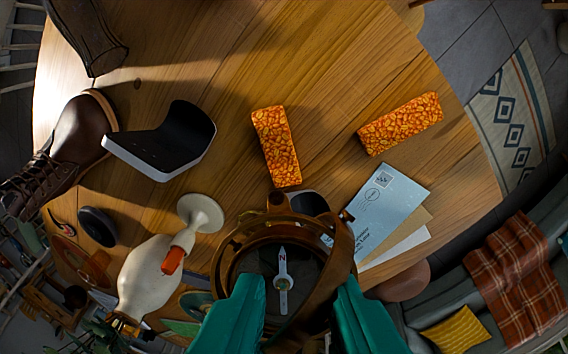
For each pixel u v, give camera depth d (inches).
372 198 12.57
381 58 8.71
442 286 50.85
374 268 16.56
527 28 22.78
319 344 93.90
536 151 35.85
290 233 4.55
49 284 69.14
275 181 12.07
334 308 2.57
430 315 48.05
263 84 9.86
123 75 9.83
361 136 10.26
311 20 8.17
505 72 28.90
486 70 29.91
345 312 2.38
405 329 51.05
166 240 15.56
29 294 52.44
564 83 25.29
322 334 4.57
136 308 11.20
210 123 10.60
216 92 10.21
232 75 9.72
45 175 9.19
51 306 58.23
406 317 53.13
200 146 11.20
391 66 8.84
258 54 9.14
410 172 11.65
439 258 58.19
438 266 60.43
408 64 8.72
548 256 34.19
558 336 24.69
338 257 3.29
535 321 30.12
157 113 10.97
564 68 23.51
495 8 23.13
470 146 10.35
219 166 12.50
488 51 27.93
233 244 4.69
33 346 45.60
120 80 9.99
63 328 64.03
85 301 28.27
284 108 10.41
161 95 10.41
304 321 2.69
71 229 18.02
